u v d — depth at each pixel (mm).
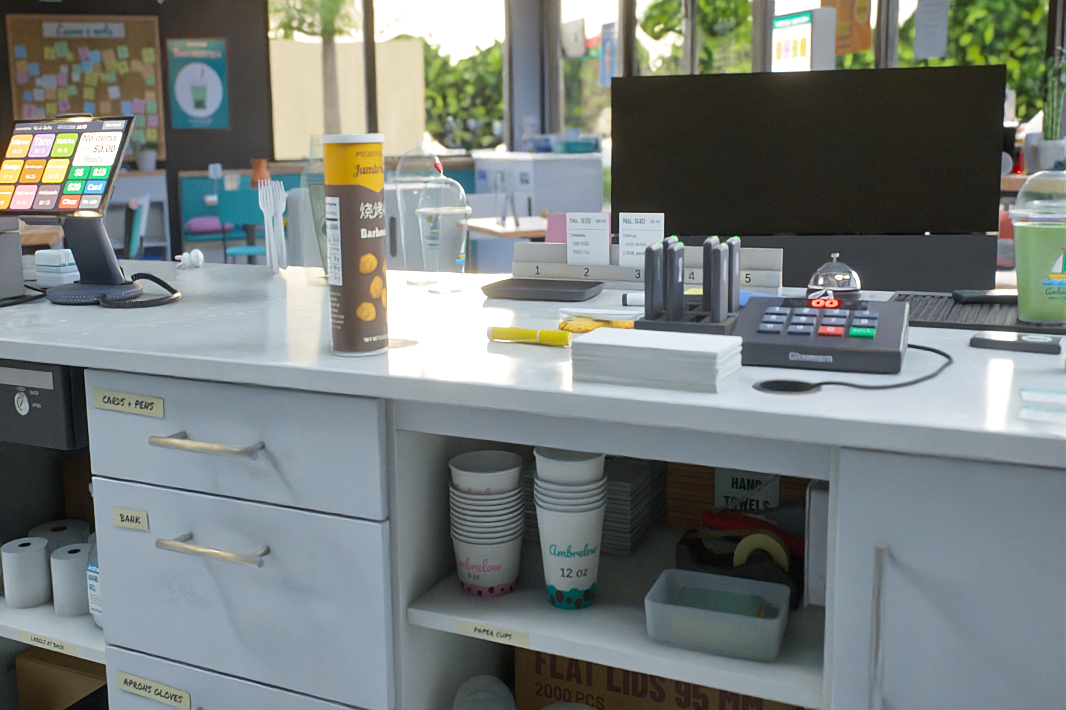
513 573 1343
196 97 8722
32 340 1477
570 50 8844
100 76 8456
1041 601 958
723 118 2146
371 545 1281
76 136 1772
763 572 1280
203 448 1321
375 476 1265
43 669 1900
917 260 2117
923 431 967
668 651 1182
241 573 1380
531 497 1506
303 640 1349
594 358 1148
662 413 1076
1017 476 953
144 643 1477
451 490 1345
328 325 1543
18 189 1769
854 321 1221
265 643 1378
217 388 1355
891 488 1003
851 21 5562
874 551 978
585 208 8296
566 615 1276
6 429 1540
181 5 8594
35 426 1511
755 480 1481
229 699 1420
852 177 2117
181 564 1425
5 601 1739
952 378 1134
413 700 1338
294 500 1324
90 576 1620
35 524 1985
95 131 1763
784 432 1024
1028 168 4240
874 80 2084
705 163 2165
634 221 1822
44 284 1990
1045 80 4357
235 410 1346
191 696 1451
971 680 995
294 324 1558
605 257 1850
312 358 1313
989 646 984
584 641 1210
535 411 1139
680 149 2170
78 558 1669
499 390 1155
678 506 1539
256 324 1565
